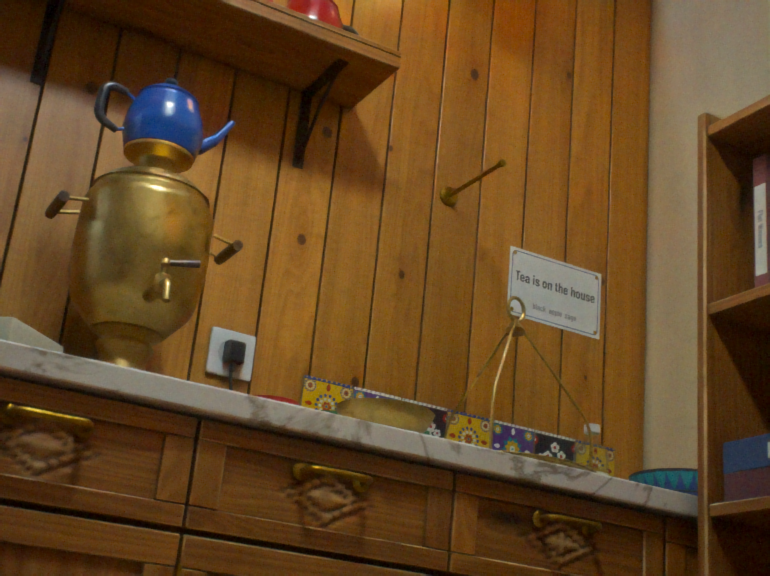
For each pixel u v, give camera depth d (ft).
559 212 8.366
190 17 6.845
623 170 8.788
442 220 7.836
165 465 4.824
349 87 7.425
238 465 5.004
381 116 7.815
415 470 5.398
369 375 7.244
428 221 7.777
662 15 9.277
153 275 5.666
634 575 5.883
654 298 8.487
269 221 7.184
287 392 6.938
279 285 7.101
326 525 5.137
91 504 4.637
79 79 6.815
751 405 6.304
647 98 9.121
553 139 8.523
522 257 8.086
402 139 7.850
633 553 5.917
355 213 7.509
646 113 9.071
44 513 4.543
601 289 8.368
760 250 6.395
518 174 8.271
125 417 4.795
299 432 5.108
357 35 7.065
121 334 5.728
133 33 7.067
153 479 4.807
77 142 6.706
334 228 7.401
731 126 6.566
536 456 5.910
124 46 7.015
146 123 6.043
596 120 8.788
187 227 5.823
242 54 7.174
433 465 5.490
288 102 7.497
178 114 6.088
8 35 6.674
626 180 8.776
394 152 7.789
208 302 6.842
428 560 5.308
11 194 6.437
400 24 8.126
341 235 7.413
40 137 6.606
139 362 5.748
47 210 5.912
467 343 7.671
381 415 5.564
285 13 6.859
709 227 6.510
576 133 8.652
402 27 8.106
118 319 5.684
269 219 7.188
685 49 8.905
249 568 4.885
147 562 4.692
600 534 5.847
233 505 4.946
